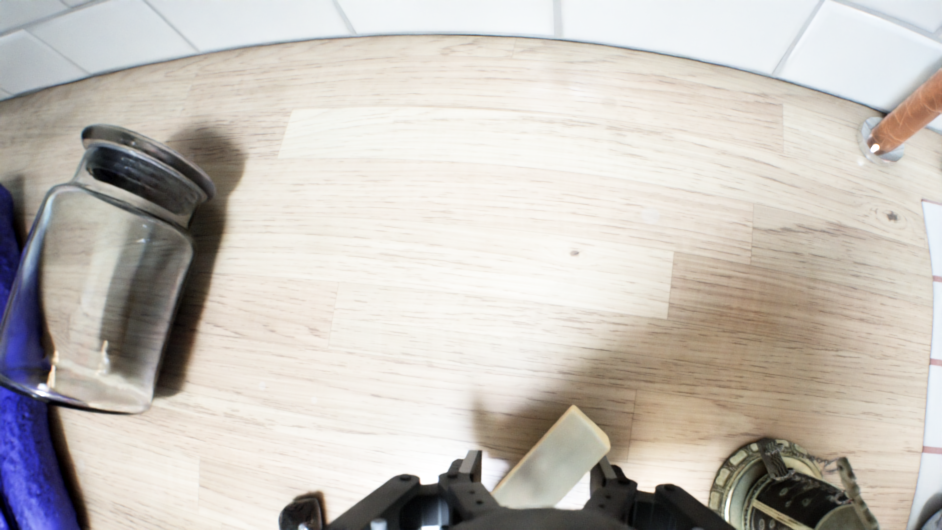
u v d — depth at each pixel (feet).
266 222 0.833
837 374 0.846
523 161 0.846
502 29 0.830
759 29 0.724
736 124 0.857
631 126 0.853
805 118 0.862
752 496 0.748
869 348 0.849
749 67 0.841
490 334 0.835
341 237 0.835
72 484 0.804
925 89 0.647
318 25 0.794
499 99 0.849
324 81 0.845
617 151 0.850
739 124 0.858
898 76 0.736
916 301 0.855
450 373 0.832
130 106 0.835
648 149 0.852
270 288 0.830
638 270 0.844
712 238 0.849
